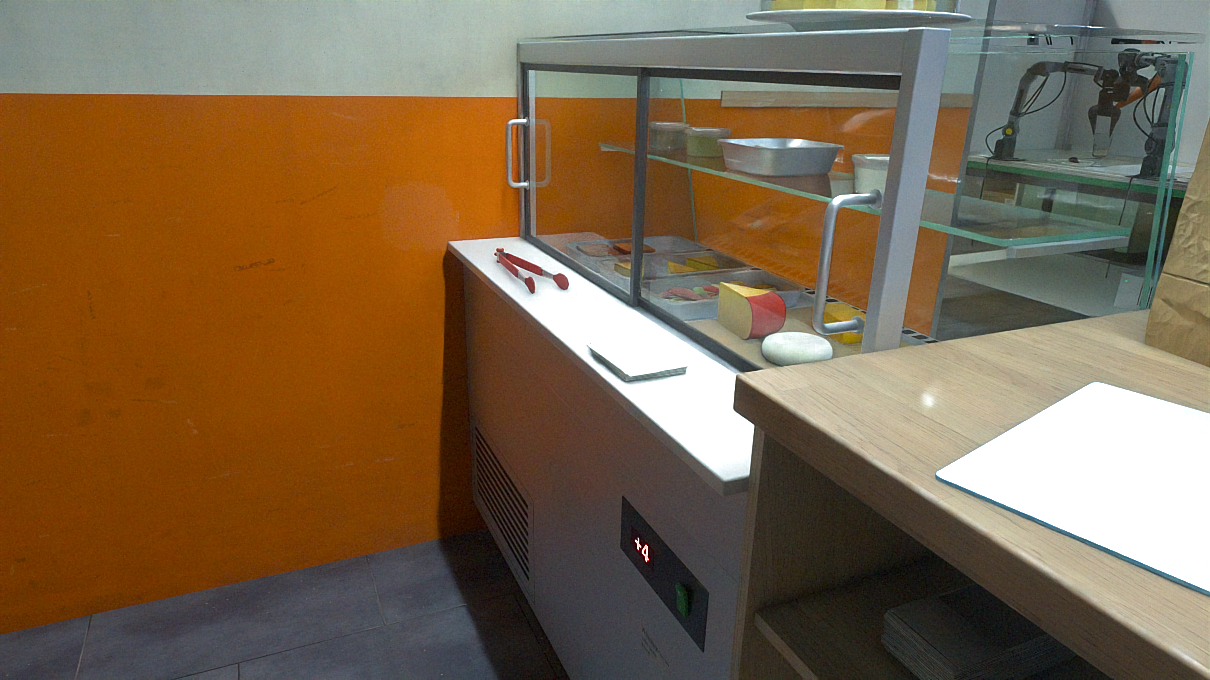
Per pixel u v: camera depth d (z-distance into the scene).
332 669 1.618
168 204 1.554
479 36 1.694
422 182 1.746
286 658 1.644
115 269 1.553
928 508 0.543
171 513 1.756
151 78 1.474
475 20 1.680
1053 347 0.844
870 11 0.935
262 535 1.862
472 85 1.722
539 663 1.649
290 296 1.709
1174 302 0.825
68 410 1.601
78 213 1.497
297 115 1.598
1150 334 0.855
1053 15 4.141
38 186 1.457
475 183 1.796
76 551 1.698
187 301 1.627
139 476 1.702
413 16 1.627
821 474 0.823
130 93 1.468
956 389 0.725
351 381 1.828
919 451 0.604
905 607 0.794
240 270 1.649
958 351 0.824
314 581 1.888
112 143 1.482
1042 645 0.765
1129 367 0.791
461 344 1.913
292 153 1.617
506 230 1.864
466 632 1.733
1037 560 0.472
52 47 1.398
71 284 1.530
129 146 1.495
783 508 0.816
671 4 1.850
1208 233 0.787
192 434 1.719
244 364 1.716
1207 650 0.402
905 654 0.769
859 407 0.680
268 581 1.883
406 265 1.792
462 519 2.078
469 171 1.781
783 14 0.990
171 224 1.568
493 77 1.735
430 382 1.912
